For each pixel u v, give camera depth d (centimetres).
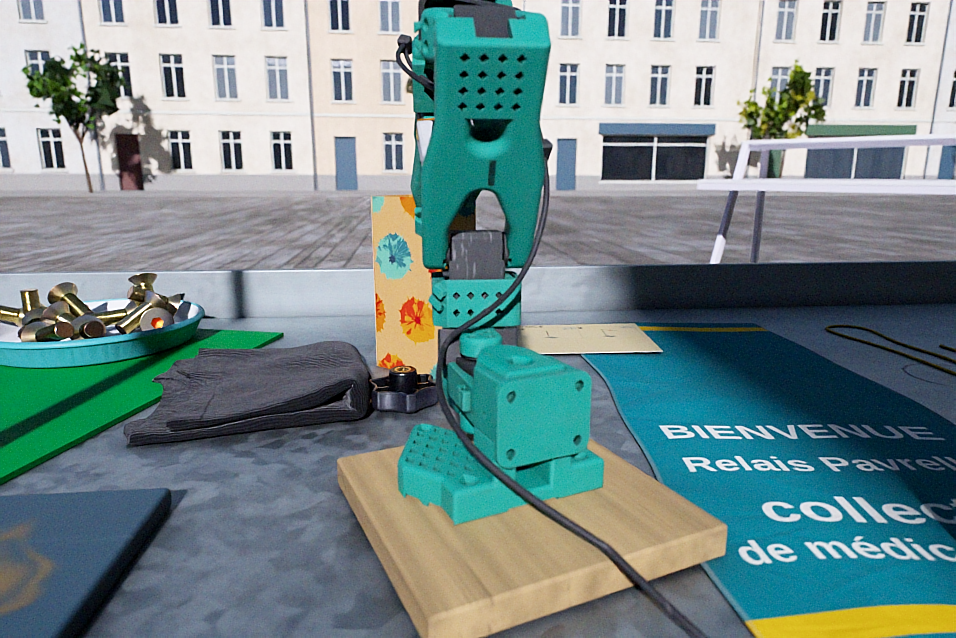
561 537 29.1
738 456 41.5
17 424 45.5
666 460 40.8
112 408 48.6
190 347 65.4
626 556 27.8
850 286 88.9
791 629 25.8
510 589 25.5
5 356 57.4
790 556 30.8
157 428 43.8
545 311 85.1
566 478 32.3
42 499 33.7
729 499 36.0
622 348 65.3
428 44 30.8
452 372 35.2
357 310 82.4
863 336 72.3
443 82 28.0
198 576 29.3
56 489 37.2
